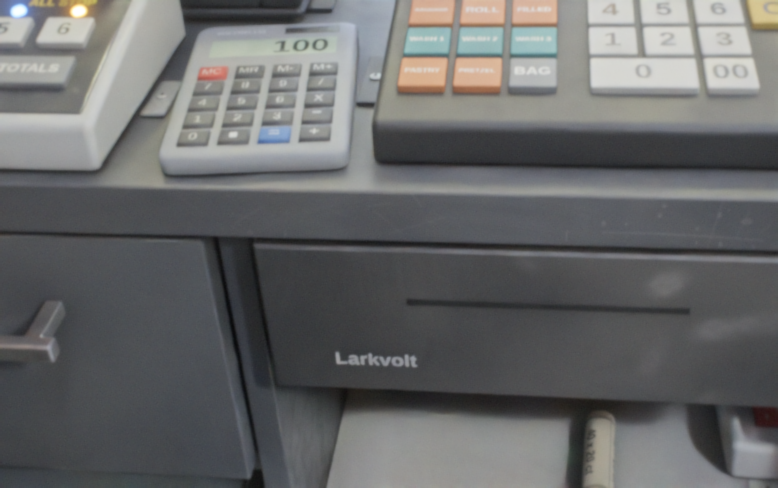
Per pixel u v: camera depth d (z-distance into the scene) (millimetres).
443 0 592
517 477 813
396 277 552
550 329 561
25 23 582
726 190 503
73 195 544
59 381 633
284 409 670
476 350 576
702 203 501
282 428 666
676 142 509
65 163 544
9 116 539
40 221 557
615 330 555
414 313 565
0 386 642
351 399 893
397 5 601
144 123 590
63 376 630
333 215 532
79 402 642
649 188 508
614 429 827
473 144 523
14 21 585
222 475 668
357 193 522
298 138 541
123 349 610
